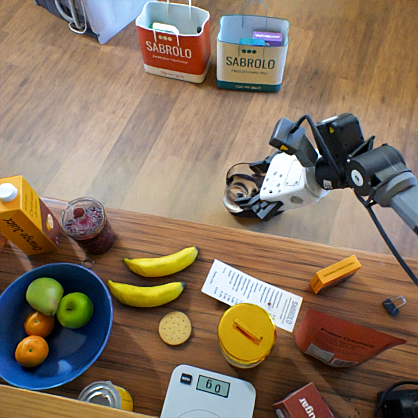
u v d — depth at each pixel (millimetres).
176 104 2300
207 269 902
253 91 2331
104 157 2145
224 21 2176
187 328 838
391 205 535
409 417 689
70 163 2132
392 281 881
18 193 769
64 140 2201
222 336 730
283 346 825
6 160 2149
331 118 631
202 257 915
